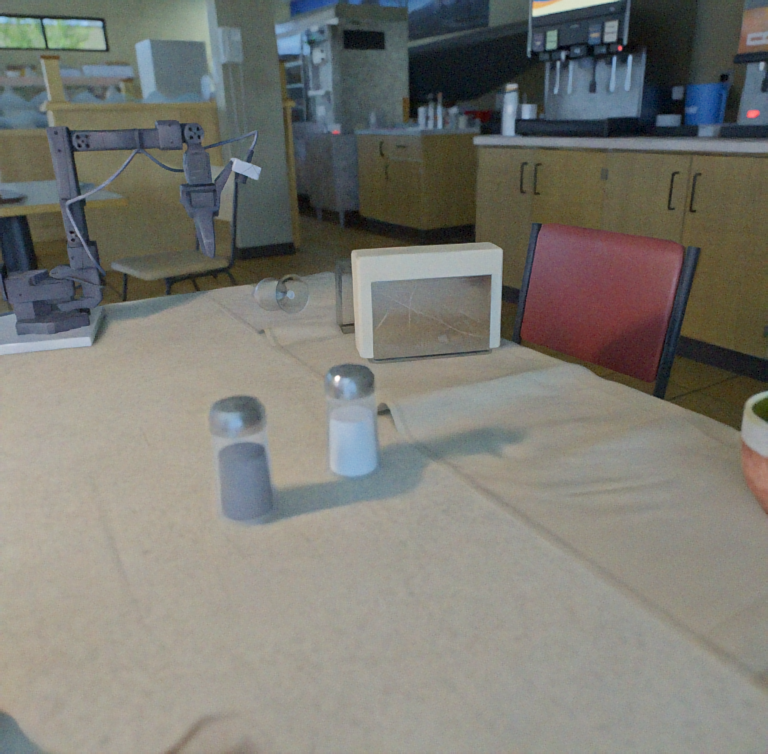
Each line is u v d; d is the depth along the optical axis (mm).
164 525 480
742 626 370
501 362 774
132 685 344
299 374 757
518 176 3497
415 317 769
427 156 5571
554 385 696
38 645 373
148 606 400
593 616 382
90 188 2935
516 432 603
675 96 3138
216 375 760
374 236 6171
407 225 5936
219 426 450
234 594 408
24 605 404
